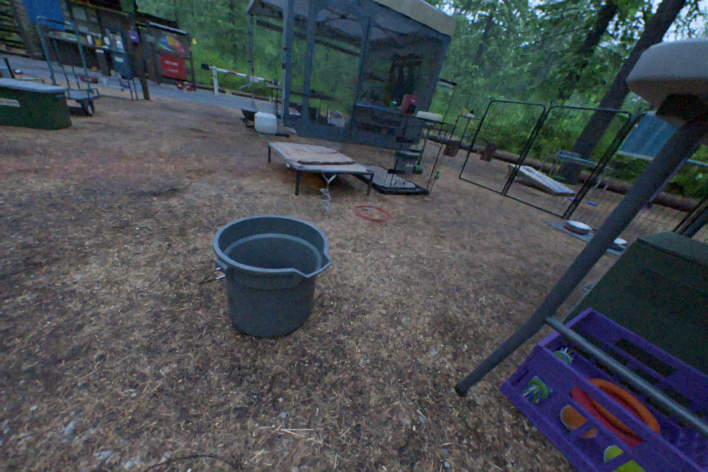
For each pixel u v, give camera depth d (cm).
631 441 57.8
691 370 59.6
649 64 27.6
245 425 49.8
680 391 61.4
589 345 40.2
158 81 960.2
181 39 931.2
